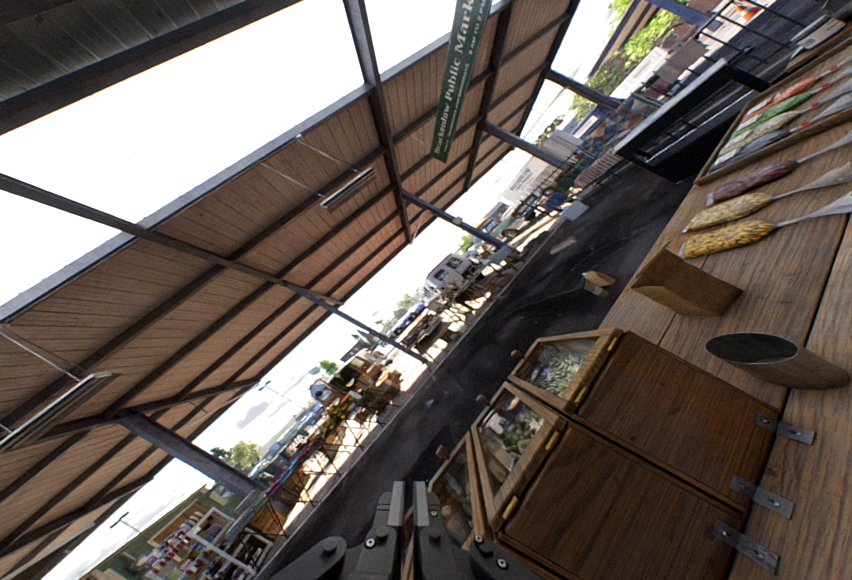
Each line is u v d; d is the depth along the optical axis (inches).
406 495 65.13
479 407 70.40
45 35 57.58
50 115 65.37
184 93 81.41
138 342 132.46
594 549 7.35
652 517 7.75
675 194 76.39
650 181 101.70
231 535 112.82
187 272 126.13
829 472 7.47
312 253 187.51
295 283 207.03
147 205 94.57
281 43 91.35
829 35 27.72
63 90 61.59
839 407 8.23
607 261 77.56
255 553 118.57
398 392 168.26
